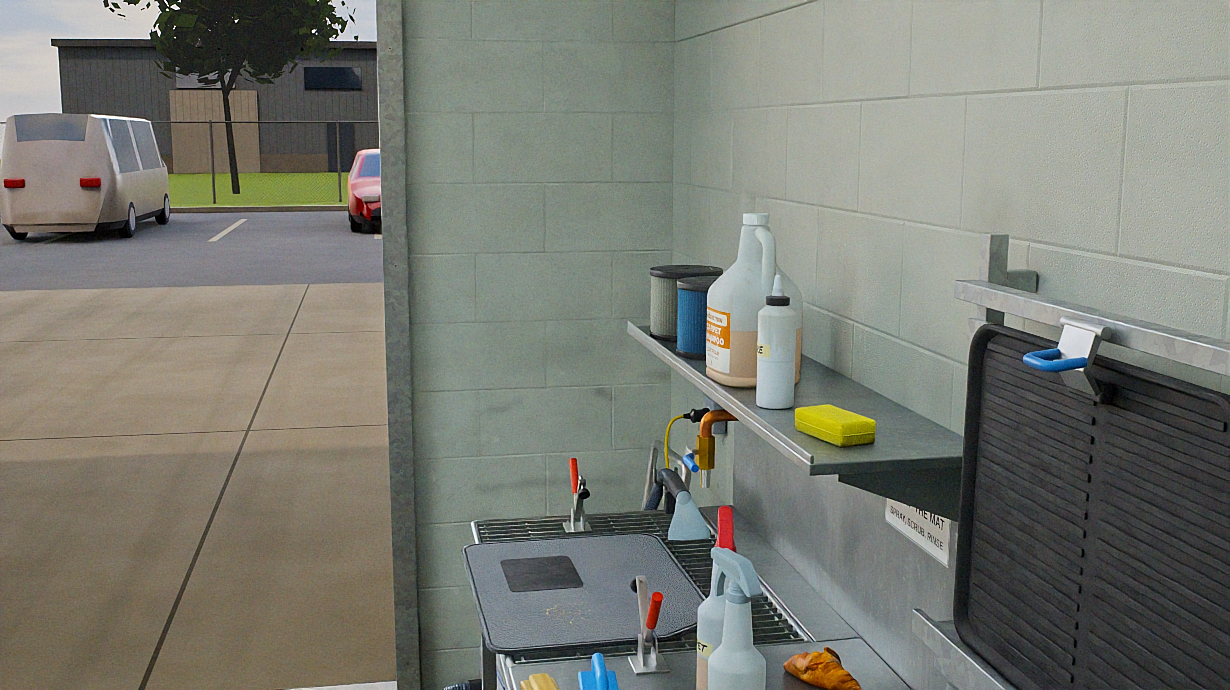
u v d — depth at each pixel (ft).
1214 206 4.187
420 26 11.130
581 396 12.042
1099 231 4.874
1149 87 4.521
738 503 9.741
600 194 11.732
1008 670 5.006
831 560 7.743
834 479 7.650
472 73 11.298
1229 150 4.101
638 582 7.007
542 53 11.394
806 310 8.273
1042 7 5.234
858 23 7.220
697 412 10.269
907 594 6.622
